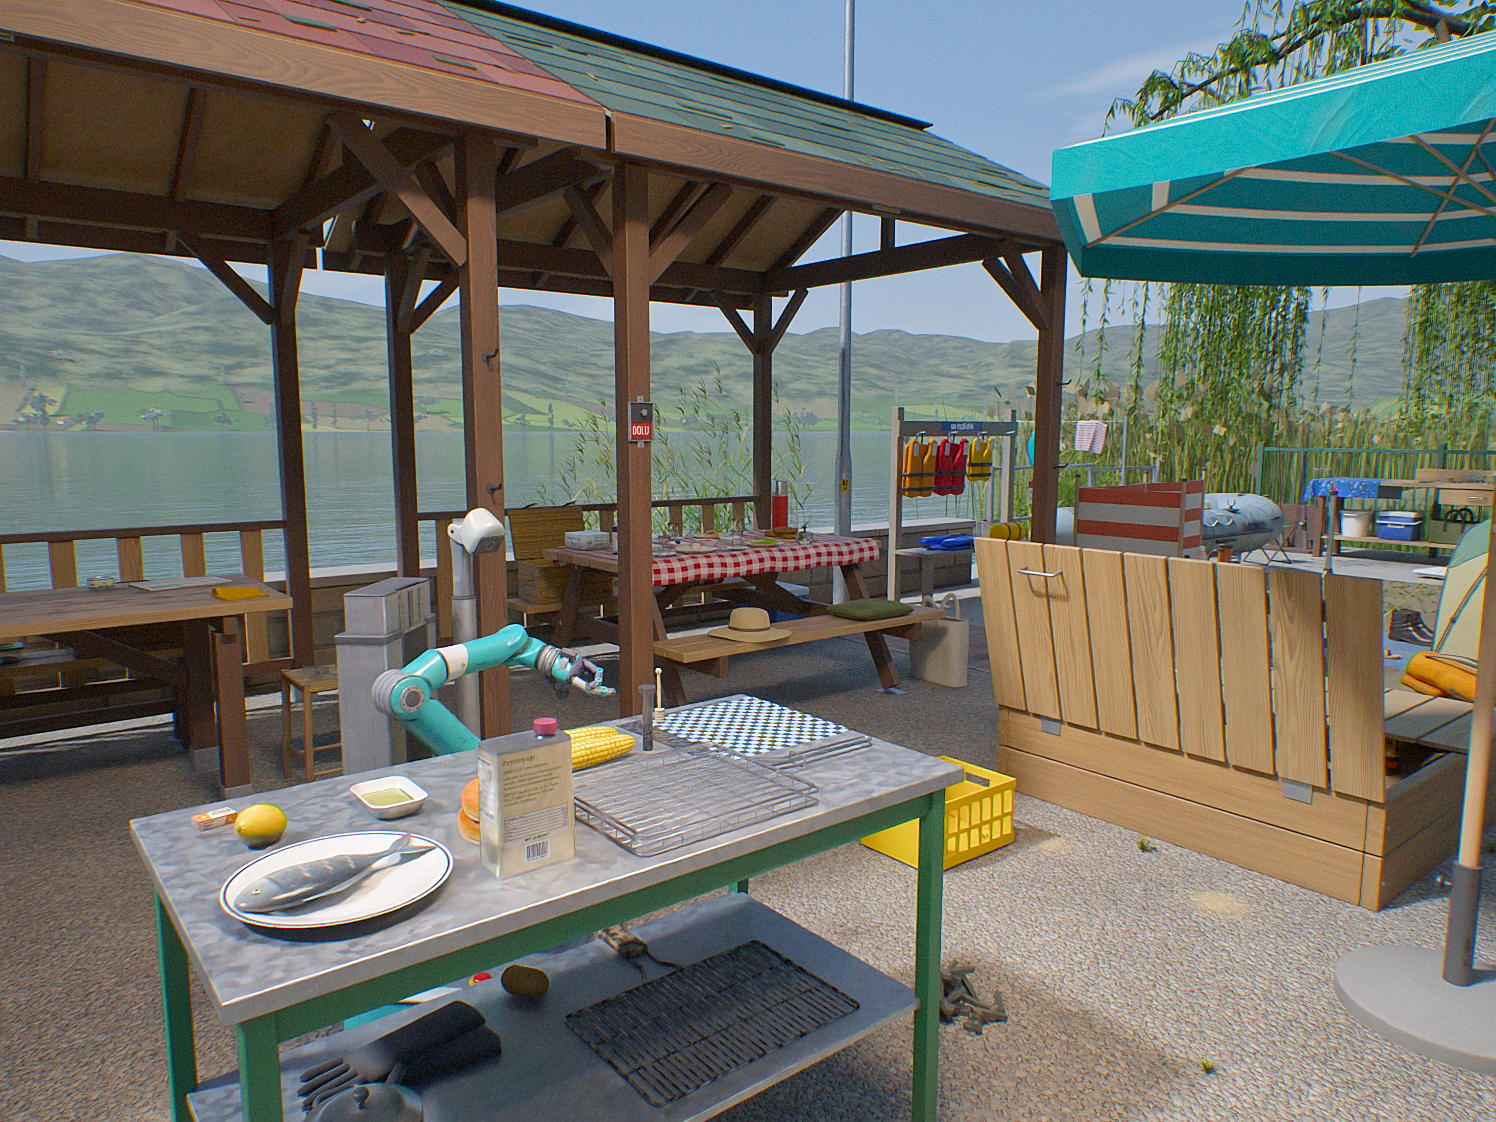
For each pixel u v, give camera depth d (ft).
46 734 14.539
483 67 9.406
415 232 15.614
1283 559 34.302
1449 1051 6.997
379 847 4.623
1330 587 8.767
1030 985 8.000
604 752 5.857
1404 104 4.816
